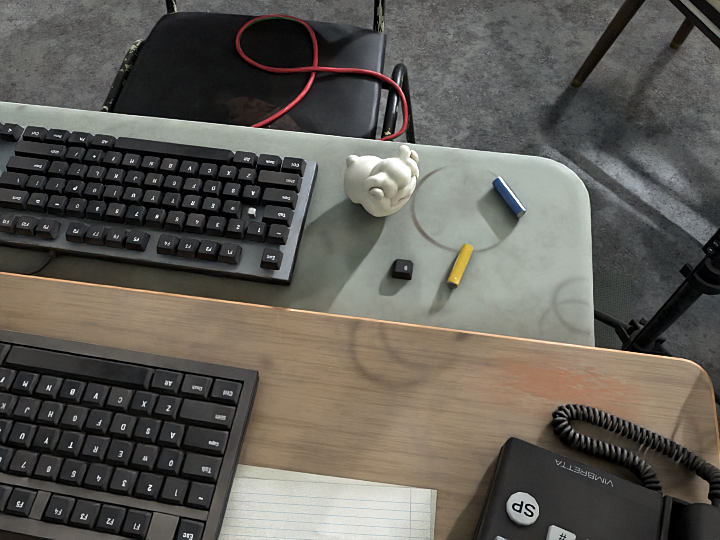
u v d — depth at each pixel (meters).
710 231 1.447
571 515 0.420
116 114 0.677
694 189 1.502
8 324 0.534
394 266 0.576
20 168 0.610
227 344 0.522
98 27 1.804
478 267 0.580
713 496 0.435
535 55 1.719
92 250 0.579
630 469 0.462
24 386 0.488
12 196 0.594
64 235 0.587
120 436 0.471
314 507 0.459
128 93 1.079
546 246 0.589
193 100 1.066
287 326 0.528
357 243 0.595
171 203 0.587
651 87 1.657
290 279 0.568
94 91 1.688
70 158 0.615
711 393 0.494
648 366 0.506
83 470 0.460
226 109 1.058
